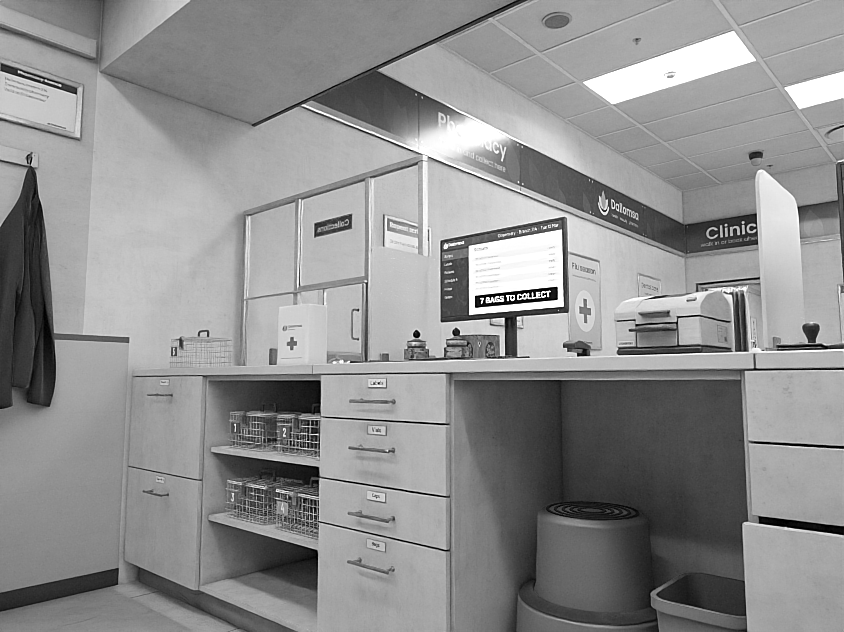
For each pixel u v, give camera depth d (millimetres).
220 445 2457
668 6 4181
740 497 1663
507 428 1800
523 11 4244
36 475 2542
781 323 1464
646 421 1843
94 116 2805
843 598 988
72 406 2658
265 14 2386
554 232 1964
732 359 1177
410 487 1682
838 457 1057
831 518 1057
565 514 1602
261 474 2583
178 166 3083
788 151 6804
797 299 1601
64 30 2703
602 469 1921
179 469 2491
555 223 1964
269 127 3495
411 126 4345
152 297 2943
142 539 2648
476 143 4894
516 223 5272
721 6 4167
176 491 2493
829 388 1073
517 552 1795
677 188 8080
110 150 2847
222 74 2852
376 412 1788
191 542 2390
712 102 5616
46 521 2557
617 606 1491
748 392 1155
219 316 3191
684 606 1284
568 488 1991
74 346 2679
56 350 2627
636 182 7163
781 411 1118
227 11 2367
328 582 1866
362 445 1816
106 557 2717
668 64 4932
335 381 1915
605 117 5940
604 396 1935
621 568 1506
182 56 2695
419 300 2381
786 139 6469
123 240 2862
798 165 7242
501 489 1759
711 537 1702
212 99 3105
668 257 7726
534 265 2002
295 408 2729
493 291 2100
